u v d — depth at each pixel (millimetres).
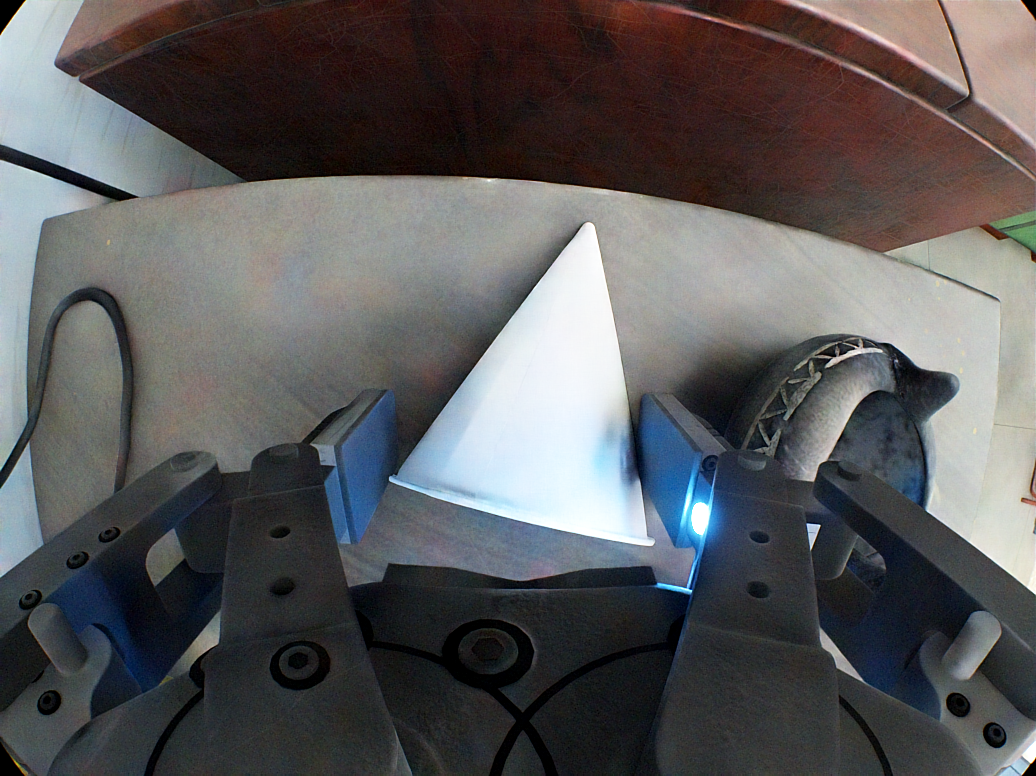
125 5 77
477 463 95
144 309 147
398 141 203
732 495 51
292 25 104
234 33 102
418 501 150
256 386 148
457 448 99
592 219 143
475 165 232
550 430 99
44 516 155
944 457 146
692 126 161
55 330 148
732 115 145
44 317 147
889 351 102
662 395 107
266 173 238
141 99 126
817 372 99
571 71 136
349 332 146
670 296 144
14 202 122
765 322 144
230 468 150
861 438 132
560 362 109
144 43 91
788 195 205
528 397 104
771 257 143
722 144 170
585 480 97
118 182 201
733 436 113
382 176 143
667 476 91
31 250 143
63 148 146
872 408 127
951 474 147
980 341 142
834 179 172
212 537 61
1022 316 910
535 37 118
